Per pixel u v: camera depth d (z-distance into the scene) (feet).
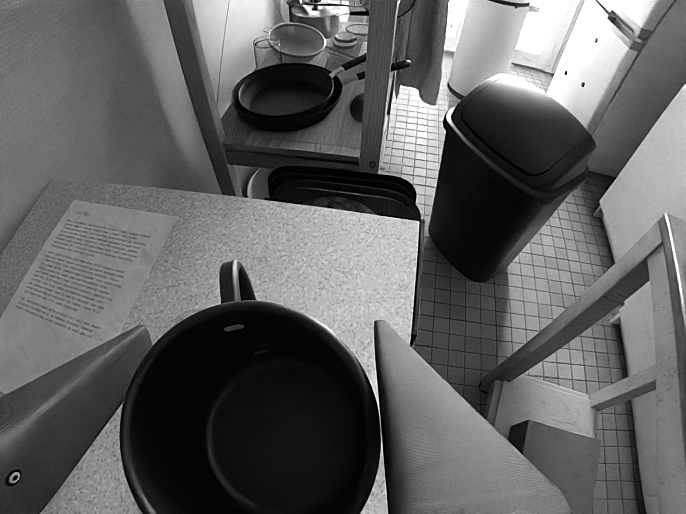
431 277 4.012
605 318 3.732
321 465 0.503
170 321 1.018
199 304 1.051
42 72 1.181
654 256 1.280
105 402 0.335
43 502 0.228
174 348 0.411
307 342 0.478
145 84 1.919
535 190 2.592
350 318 1.037
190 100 2.478
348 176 2.527
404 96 5.973
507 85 2.812
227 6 2.623
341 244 1.177
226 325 0.439
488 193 2.964
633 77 3.614
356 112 2.666
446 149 3.253
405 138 5.325
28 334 0.963
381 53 1.872
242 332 0.473
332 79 2.813
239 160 2.793
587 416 2.691
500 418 2.721
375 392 0.923
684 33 3.072
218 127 2.550
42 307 1.020
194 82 2.193
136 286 1.077
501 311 3.792
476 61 5.358
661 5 2.929
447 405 0.254
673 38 3.133
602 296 1.646
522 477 0.177
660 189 3.151
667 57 3.301
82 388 0.303
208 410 0.543
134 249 1.155
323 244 1.176
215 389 0.554
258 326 0.459
